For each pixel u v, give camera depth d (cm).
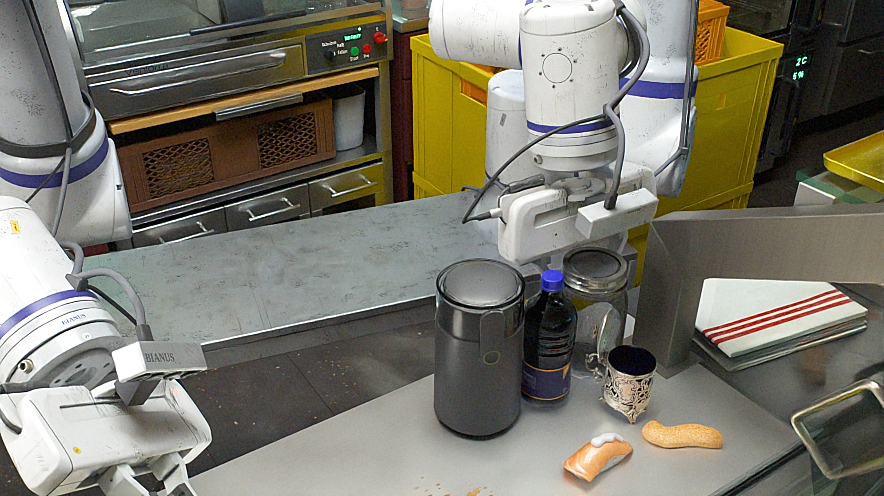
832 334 106.0
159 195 219.7
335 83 229.4
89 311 69.1
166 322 133.3
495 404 88.7
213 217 227.3
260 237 155.5
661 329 99.4
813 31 315.1
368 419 93.8
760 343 101.0
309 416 227.1
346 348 251.9
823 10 312.7
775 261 82.3
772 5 304.5
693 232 90.5
